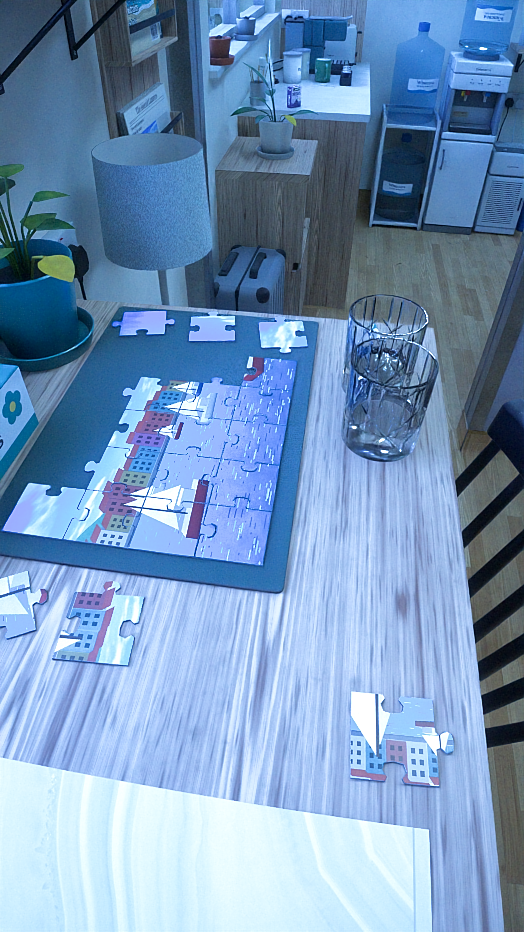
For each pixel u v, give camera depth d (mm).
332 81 2633
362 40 2937
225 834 336
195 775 361
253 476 542
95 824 339
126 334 716
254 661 418
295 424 599
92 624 435
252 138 2260
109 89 1019
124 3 910
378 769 362
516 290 1626
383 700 395
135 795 351
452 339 2646
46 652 420
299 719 388
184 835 335
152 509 512
